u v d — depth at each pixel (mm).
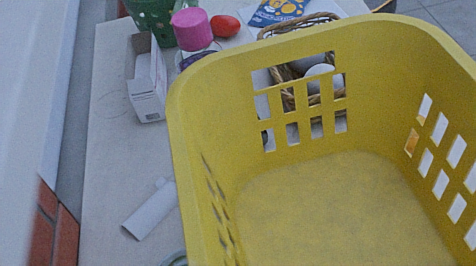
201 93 544
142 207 664
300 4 933
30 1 175
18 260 113
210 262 368
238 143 622
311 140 652
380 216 597
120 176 727
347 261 562
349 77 591
